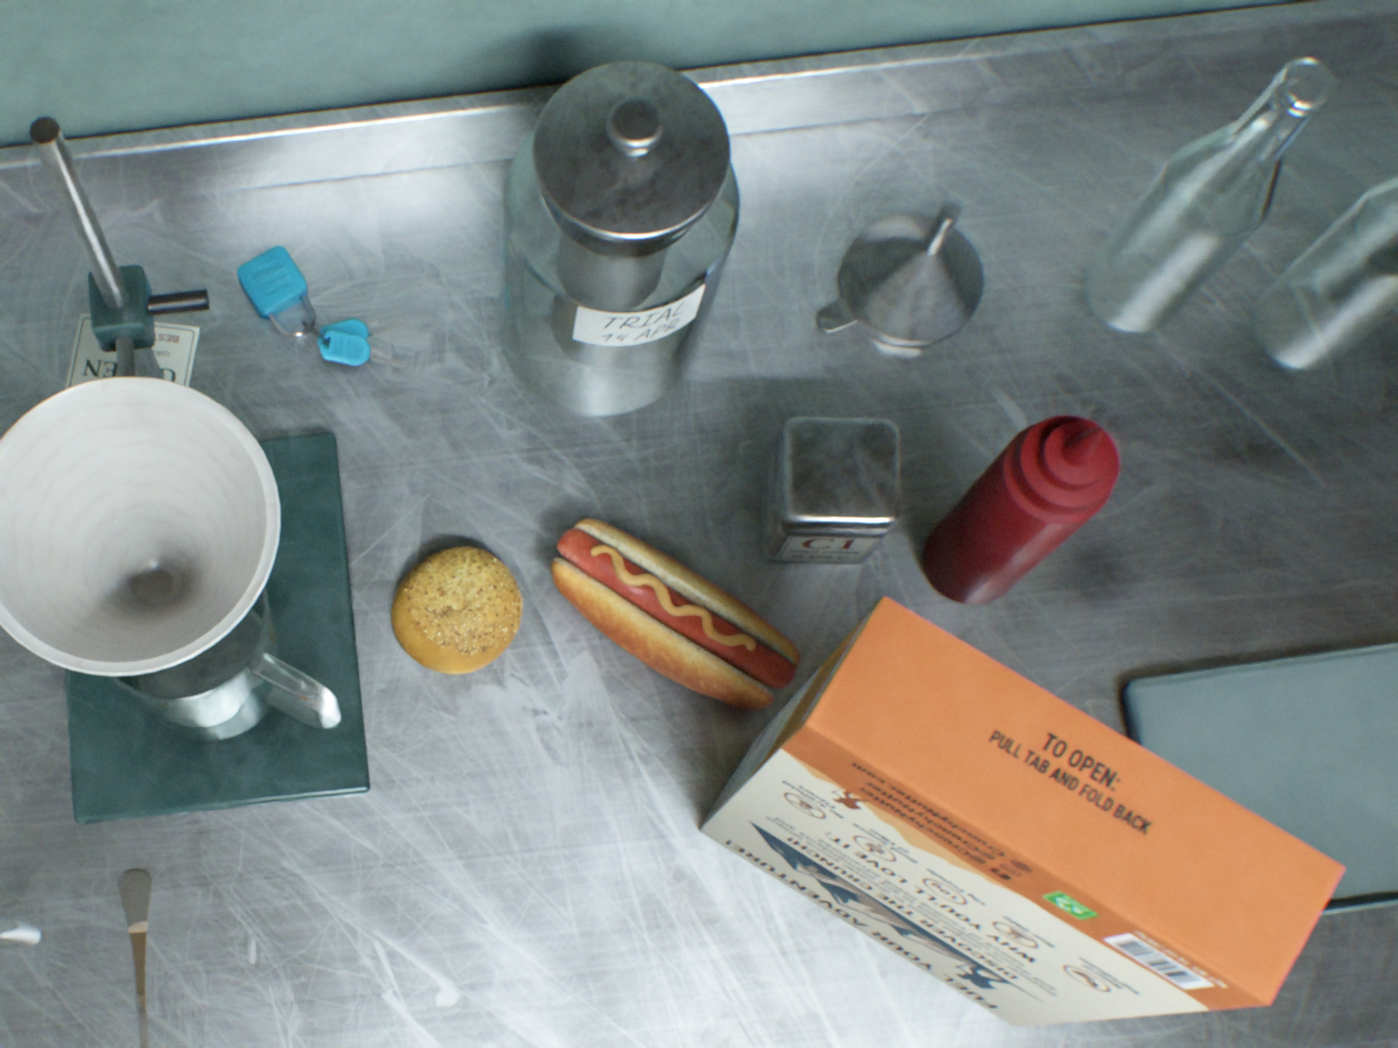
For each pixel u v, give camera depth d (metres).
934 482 1.012
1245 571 0.990
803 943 0.957
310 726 0.982
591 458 1.026
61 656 0.720
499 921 0.969
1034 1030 0.941
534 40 0.977
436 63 0.990
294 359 1.049
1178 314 1.027
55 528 0.773
